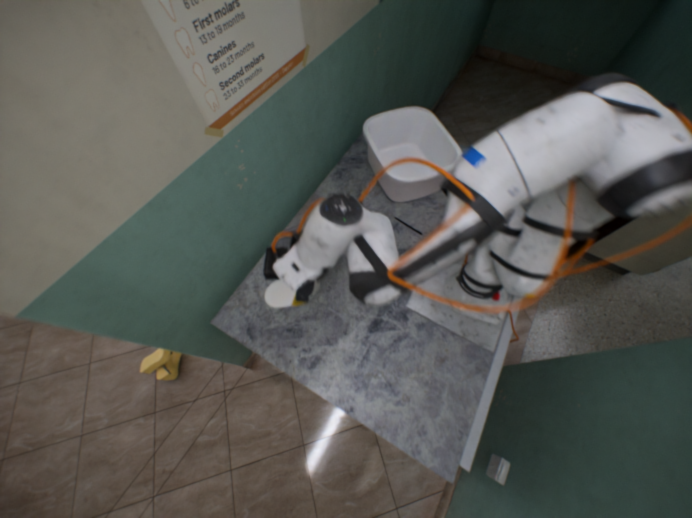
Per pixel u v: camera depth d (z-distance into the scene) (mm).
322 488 1422
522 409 1169
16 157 417
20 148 416
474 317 930
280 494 1413
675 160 308
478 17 2497
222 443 1512
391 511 1380
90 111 466
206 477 1446
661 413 660
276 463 1471
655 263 1720
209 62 599
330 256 478
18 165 423
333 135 1227
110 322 696
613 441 734
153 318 817
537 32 2764
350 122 1309
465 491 1248
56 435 1534
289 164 1042
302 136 1028
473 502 1154
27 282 505
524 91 2870
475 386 854
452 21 1909
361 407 830
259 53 696
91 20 417
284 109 875
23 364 1702
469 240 381
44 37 385
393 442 790
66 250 535
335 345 911
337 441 1513
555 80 2950
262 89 759
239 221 947
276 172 996
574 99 321
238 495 1412
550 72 2944
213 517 1374
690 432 588
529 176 344
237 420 1561
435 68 2094
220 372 1674
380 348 906
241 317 955
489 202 359
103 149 508
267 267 555
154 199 641
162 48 513
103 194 544
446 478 753
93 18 418
